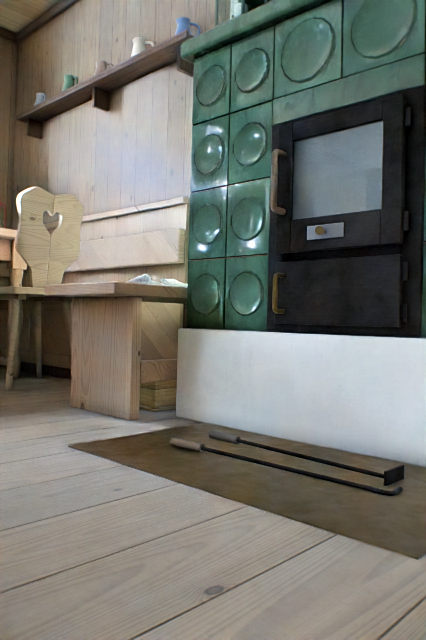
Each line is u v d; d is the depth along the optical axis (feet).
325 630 1.894
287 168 5.001
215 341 5.620
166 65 9.735
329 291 4.694
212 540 2.666
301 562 2.442
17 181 13.567
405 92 4.315
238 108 5.551
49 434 4.959
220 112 5.717
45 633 1.827
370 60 4.557
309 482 3.653
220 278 5.685
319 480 3.705
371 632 1.886
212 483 3.576
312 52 4.979
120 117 10.691
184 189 9.400
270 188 5.231
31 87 13.185
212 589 2.173
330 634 1.870
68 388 8.182
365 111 4.468
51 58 12.564
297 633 1.872
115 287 5.417
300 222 4.894
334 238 4.653
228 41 5.602
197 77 5.974
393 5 4.437
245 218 5.501
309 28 4.994
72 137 11.869
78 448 4.423
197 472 3.826
